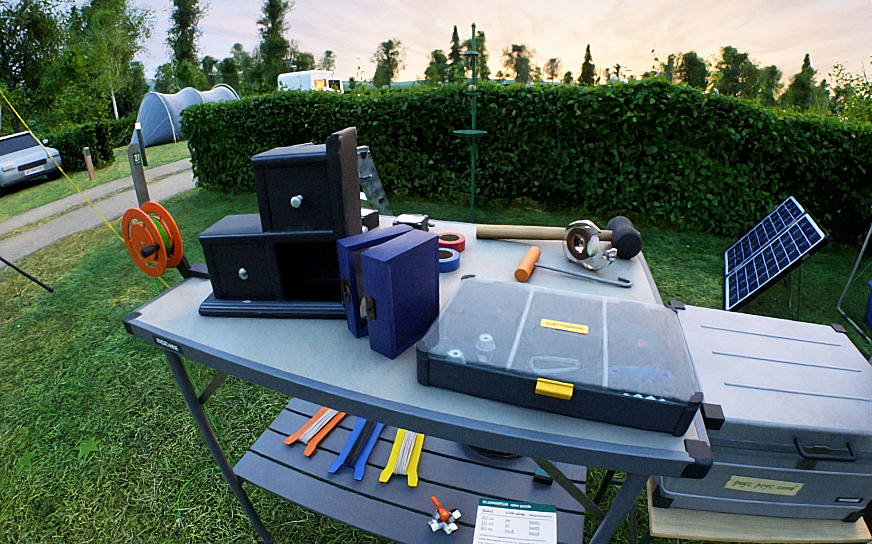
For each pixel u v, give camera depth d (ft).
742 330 1.770
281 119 10.967
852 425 1.054
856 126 6.014
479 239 2.445
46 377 4.340
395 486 2.317
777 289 6.012
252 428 3.923
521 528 1.994
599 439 1.015
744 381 1.423
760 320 1.835
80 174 25.082
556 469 1.291
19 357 4.586
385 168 10.862
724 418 1.246
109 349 5.093
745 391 1.367
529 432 1.064
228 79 159.382
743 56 124.941
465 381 1.195
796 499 1.239
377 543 2.785
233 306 1.652
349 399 1.223
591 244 1.948
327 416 2.827
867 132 5.916
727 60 128.799
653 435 1.000
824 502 1.180
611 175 8.879
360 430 2.727
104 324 5.732
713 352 1.630
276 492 2.240
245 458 2.476
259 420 4.029
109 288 6.934
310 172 1.453
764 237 6.195
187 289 1.918
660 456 0.926
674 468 0.920
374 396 1.229
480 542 1.933
